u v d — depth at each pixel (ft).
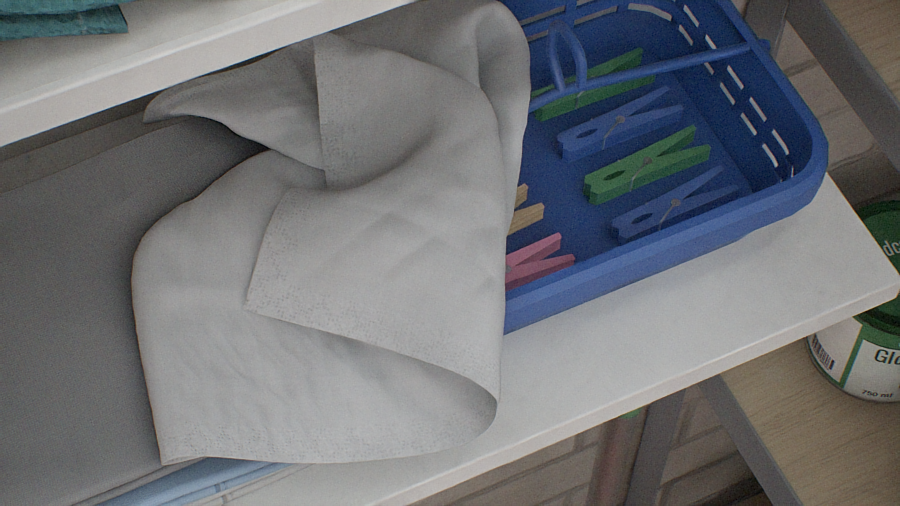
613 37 3.800
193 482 3.161
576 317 3.506
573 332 3.489
